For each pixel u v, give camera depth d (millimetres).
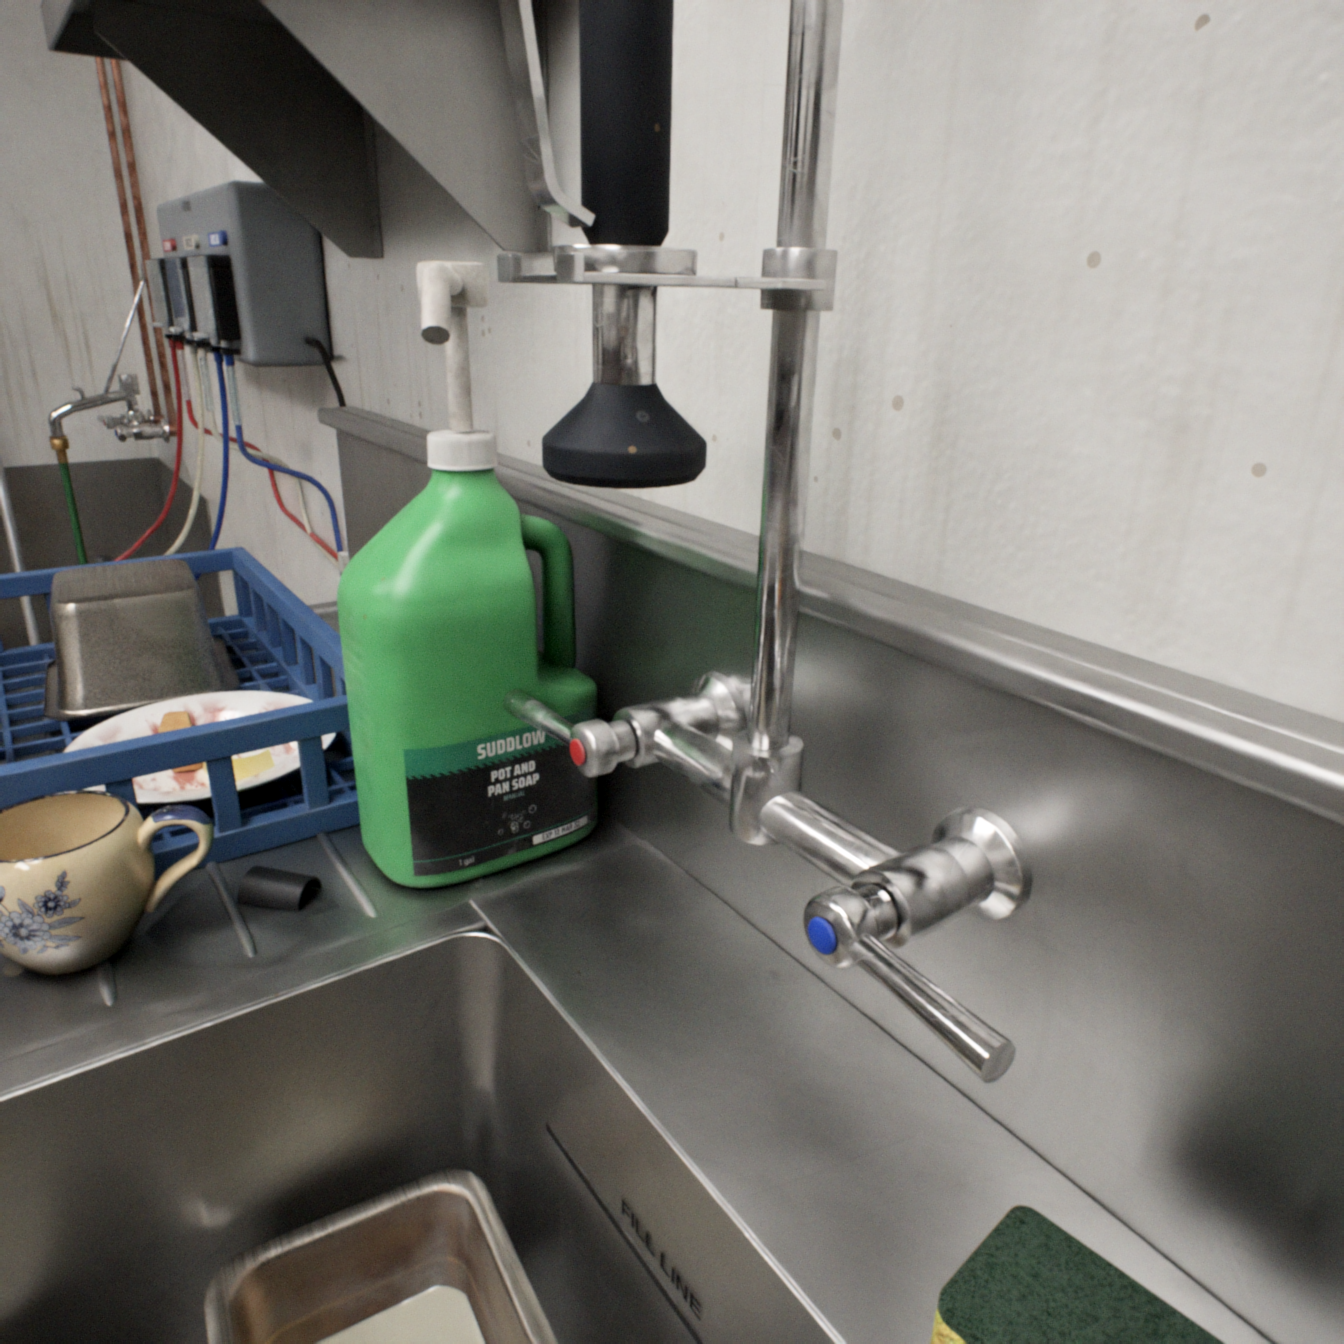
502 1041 623
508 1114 641
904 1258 404
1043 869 422
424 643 586
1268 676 358
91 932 541
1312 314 324
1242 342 344
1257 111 326
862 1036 525
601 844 709
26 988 552
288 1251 564
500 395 834
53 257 2299
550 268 725
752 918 616
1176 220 354
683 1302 475
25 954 533
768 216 525
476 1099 647
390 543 601
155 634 876
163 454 2470
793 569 447
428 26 641
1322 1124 344
